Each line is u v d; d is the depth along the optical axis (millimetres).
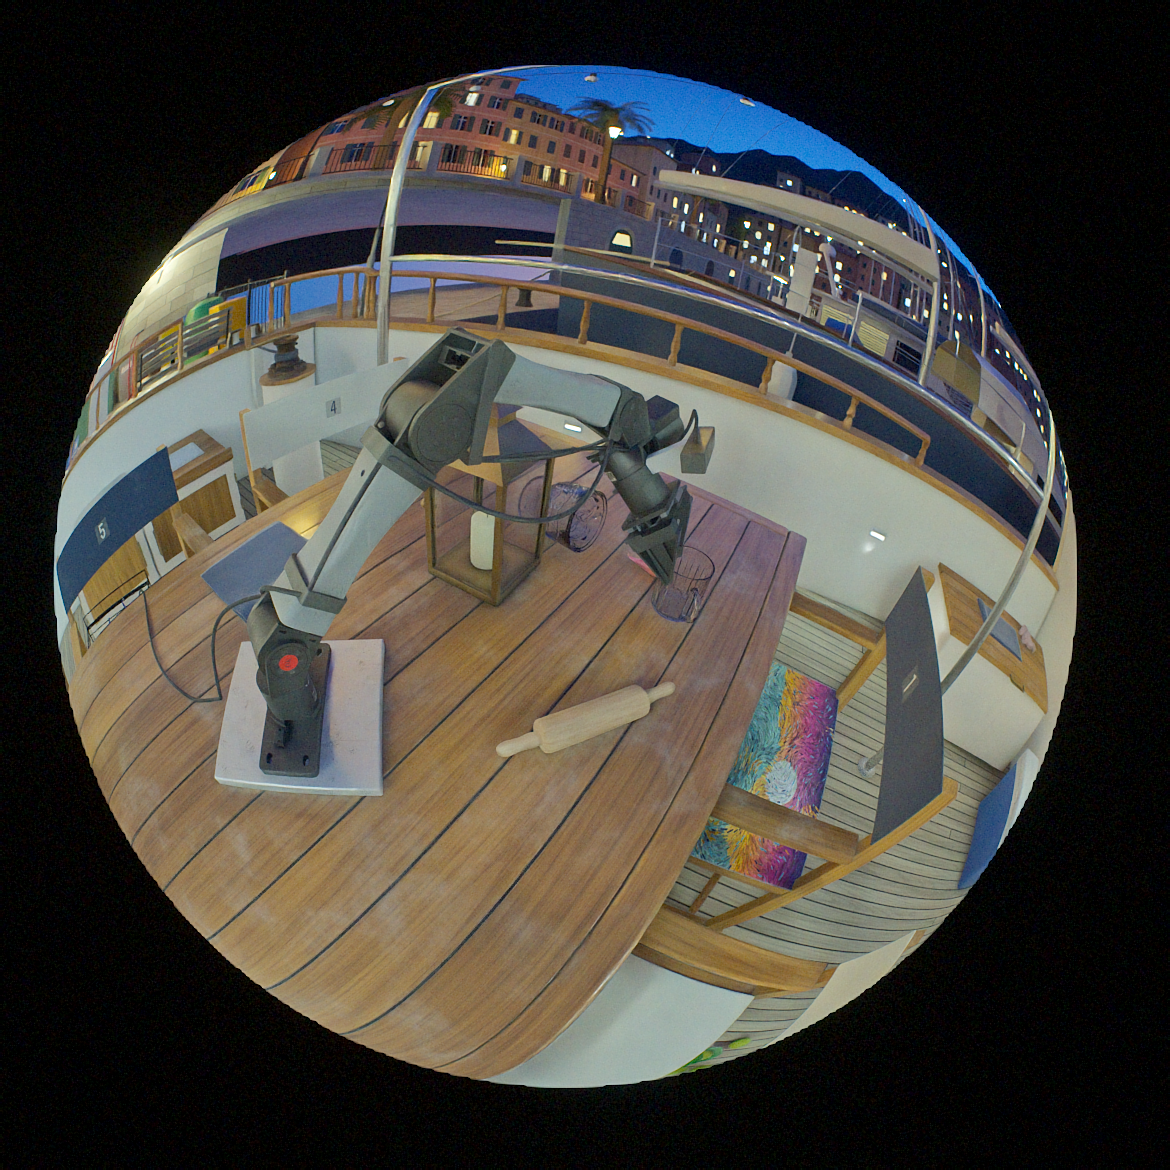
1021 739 1049
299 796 412
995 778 1183
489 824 438
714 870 683
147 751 367
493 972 308
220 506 1655
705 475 1981
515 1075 279
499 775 485
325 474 2309
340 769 435
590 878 403
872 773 1297
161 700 436
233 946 210
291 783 406
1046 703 899
